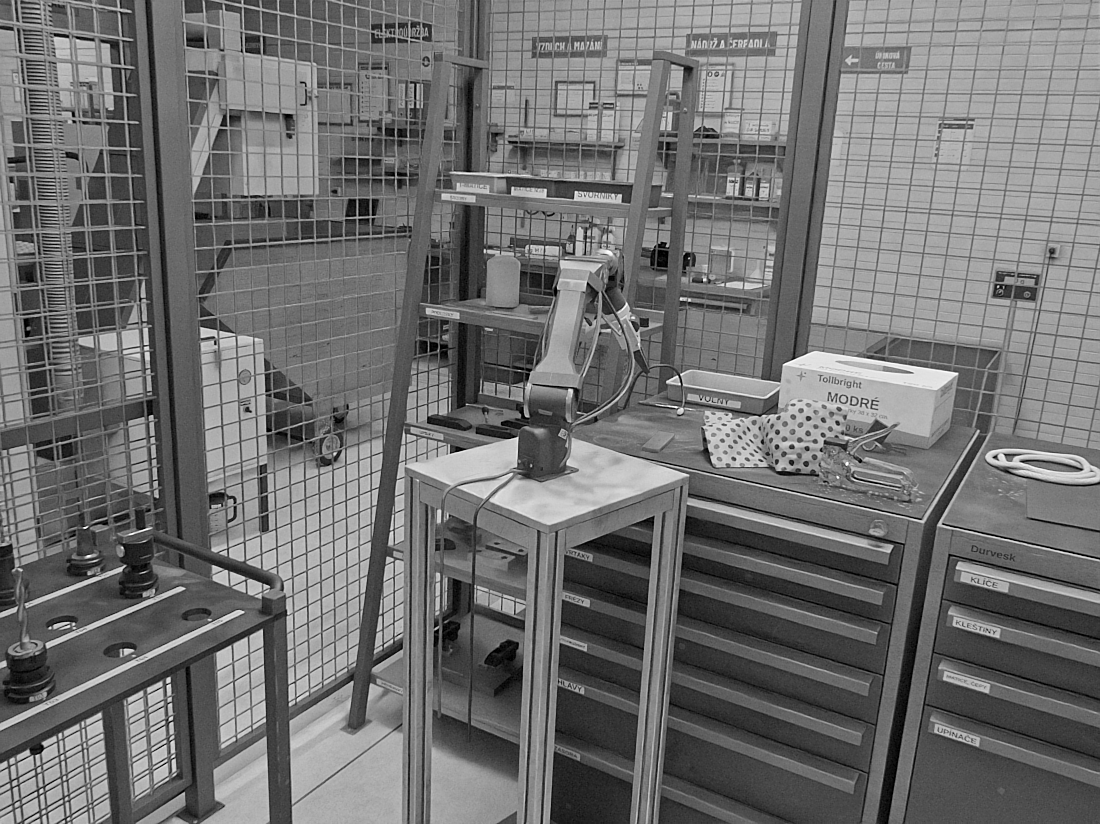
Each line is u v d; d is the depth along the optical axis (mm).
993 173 5298
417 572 1644
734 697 1783
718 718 1850
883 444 1925
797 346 2352
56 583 1630
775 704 1746
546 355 1618
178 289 1942
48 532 3748
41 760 1937
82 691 1319
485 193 2432
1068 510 1636
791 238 2294
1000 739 1551
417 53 7123
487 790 2408
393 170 7158
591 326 2098
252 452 3791
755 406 2171
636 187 2185
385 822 2276
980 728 1579
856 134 5630
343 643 3083
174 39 1835
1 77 9849
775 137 5738
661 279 5849
